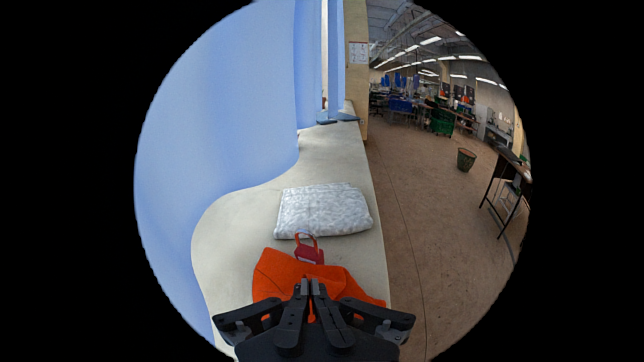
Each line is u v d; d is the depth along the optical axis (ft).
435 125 12.327
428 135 12.422
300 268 0.689
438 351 1.187
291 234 0.919
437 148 9.784
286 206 1.133
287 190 1.336
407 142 10.332
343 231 0.944
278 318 0.292
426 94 36.032
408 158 8.128
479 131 14.644
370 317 0.269
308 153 1.998
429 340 1.594
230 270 0.720
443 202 5.104
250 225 1.024
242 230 0.981
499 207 4.483
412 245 3.764
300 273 0.684
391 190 5.782
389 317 0.247
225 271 0.707
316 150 2.073
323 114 4.191
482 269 2.602
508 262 2.239
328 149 2.095
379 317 0.255
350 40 6.266
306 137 2.542
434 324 1.903
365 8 4.770
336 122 3.382
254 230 0.989
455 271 2.867
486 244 3.235
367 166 1.705
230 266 0.742
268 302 0.301
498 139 11.797
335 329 0.207
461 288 2.417
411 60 33.619
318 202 1.149
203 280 0.616
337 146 2.183
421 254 3.497
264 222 1.055
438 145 10.361
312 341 0.187
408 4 6.169
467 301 2.043
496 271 2.291
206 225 0.982
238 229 0.985
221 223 1.017
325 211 1.074
